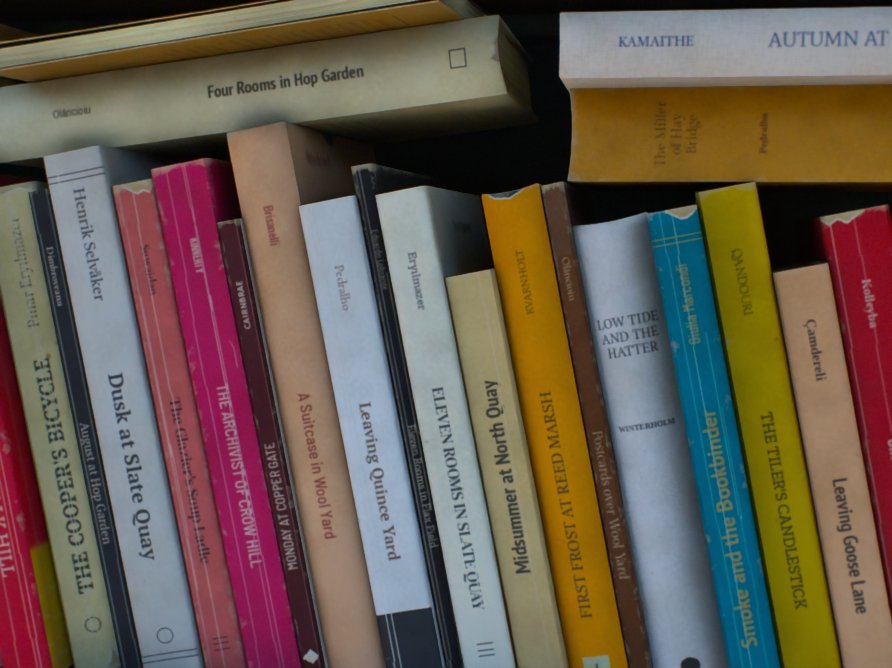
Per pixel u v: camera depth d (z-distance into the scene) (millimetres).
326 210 555
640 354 537
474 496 554
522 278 542
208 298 571
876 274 523
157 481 578
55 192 576
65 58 551
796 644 538
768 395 533
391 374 560
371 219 558
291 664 576
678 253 517
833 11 489
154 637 583
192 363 573
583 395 544
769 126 528
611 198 807
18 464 581
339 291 557
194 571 582
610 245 535
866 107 521
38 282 589
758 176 530
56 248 578
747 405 534
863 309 526
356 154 674
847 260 526
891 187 581
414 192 549
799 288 526
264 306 565
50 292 580
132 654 586
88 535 593
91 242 576
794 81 514
